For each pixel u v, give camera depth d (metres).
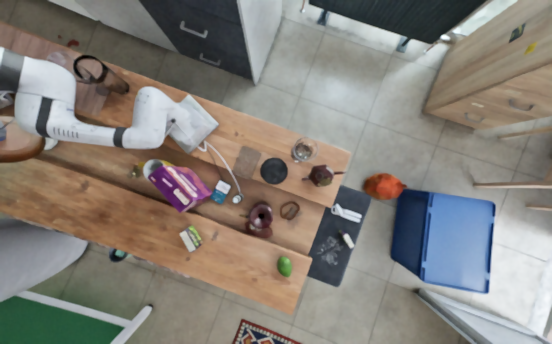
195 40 1.306
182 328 1.613
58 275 1.633
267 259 0.803
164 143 0.821
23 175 0.819
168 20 1.201
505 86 1.132
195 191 0.714
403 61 1.682
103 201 0.814
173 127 0.699
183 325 1.614
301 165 0.815
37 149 0.725
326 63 1.684
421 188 1.644
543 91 1.097
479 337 1.181
